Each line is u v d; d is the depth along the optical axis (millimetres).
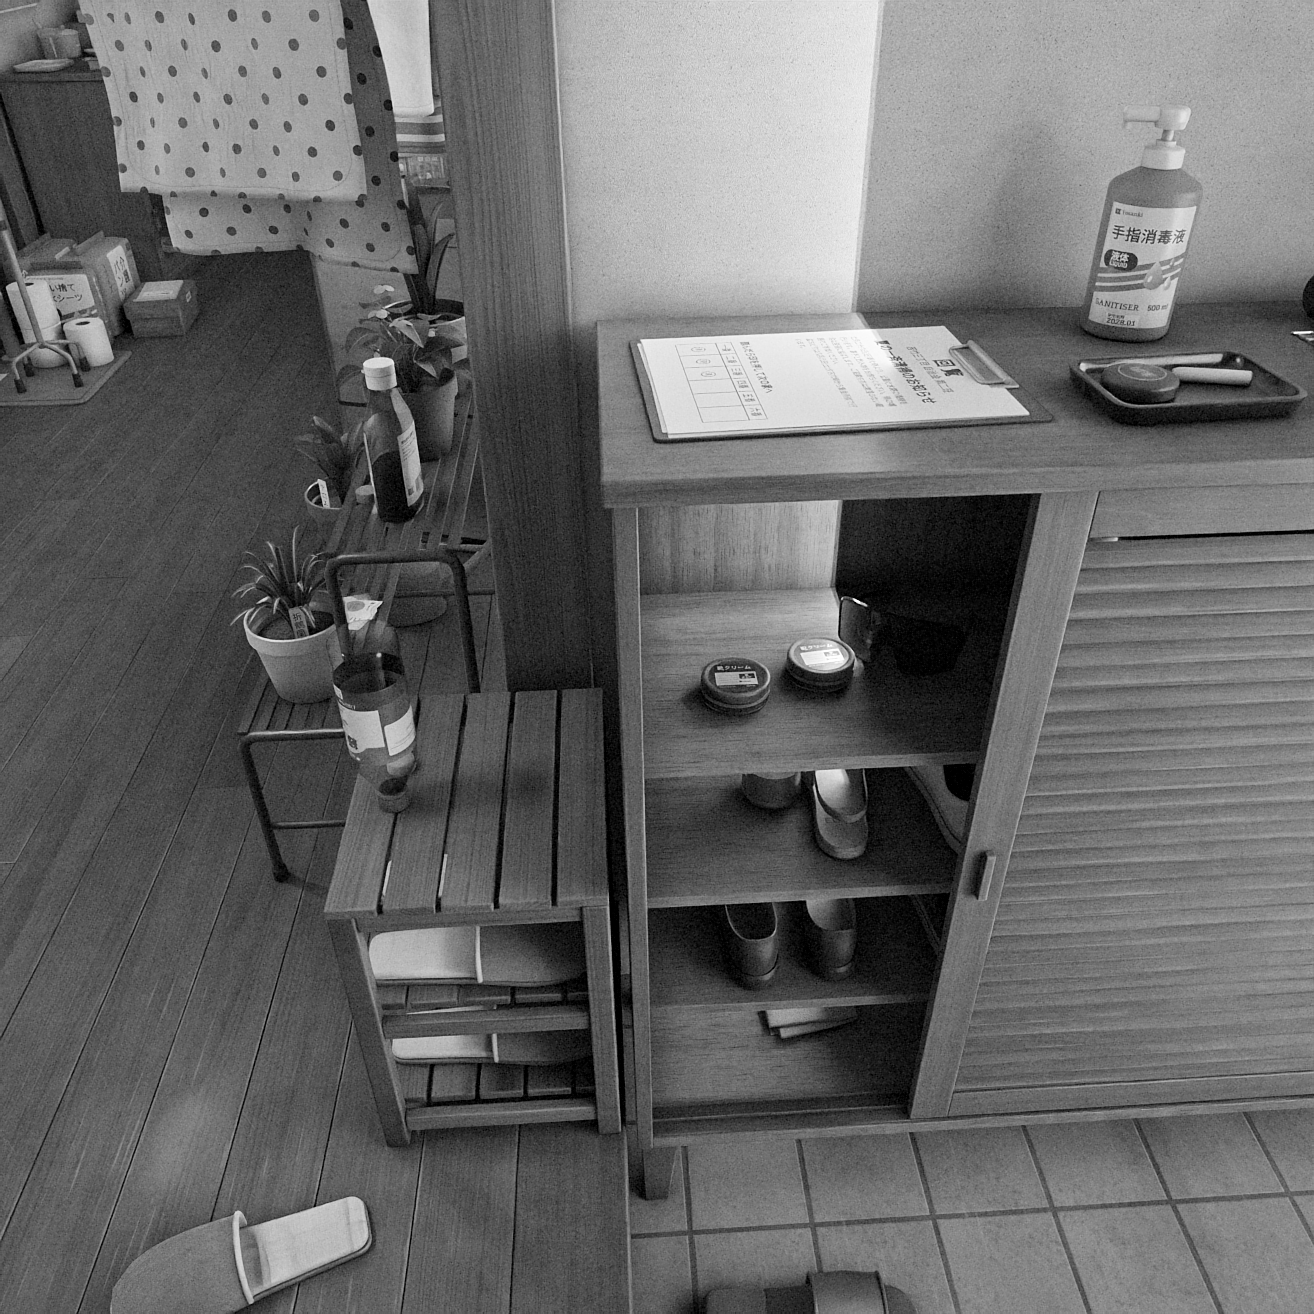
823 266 1165
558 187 1089
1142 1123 1579
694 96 1064
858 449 892
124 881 1716
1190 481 877
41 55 4066
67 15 4282
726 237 1142
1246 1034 1342
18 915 1661
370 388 1376
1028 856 1147
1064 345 1086
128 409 3268
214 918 1653
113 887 1706
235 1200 1298
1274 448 887
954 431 919
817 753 1108
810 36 1041
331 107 1100
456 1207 1289
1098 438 905
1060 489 874
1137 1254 1429
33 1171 1329
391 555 1399
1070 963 1256
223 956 1594
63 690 2126
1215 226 1166
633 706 984
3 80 3689
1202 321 1141
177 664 2194
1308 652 1007
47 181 3882
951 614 1316
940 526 1329
